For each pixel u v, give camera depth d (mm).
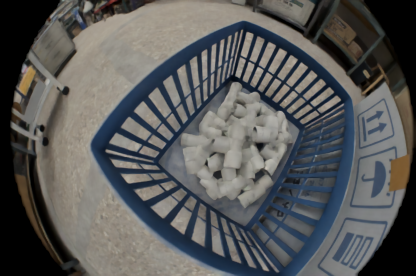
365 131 100
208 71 252
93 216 241
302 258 71
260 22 662
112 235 231
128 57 475
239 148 236
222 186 257
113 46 540
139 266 199
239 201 299
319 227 91
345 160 117
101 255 175
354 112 132
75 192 257
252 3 857
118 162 318
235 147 235
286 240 156
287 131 317
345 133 141
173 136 321
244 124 292
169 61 140
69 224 182
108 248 203
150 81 137
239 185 257
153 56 467
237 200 299
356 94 520
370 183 56
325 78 175
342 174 110
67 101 397
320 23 538
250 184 268
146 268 201
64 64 575
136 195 108
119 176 111
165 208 288
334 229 80
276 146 297
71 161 296
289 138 303
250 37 546
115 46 536
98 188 283
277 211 258
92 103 386
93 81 432
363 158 91
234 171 274
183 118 370
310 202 148
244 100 339
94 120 360
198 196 300
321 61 564
